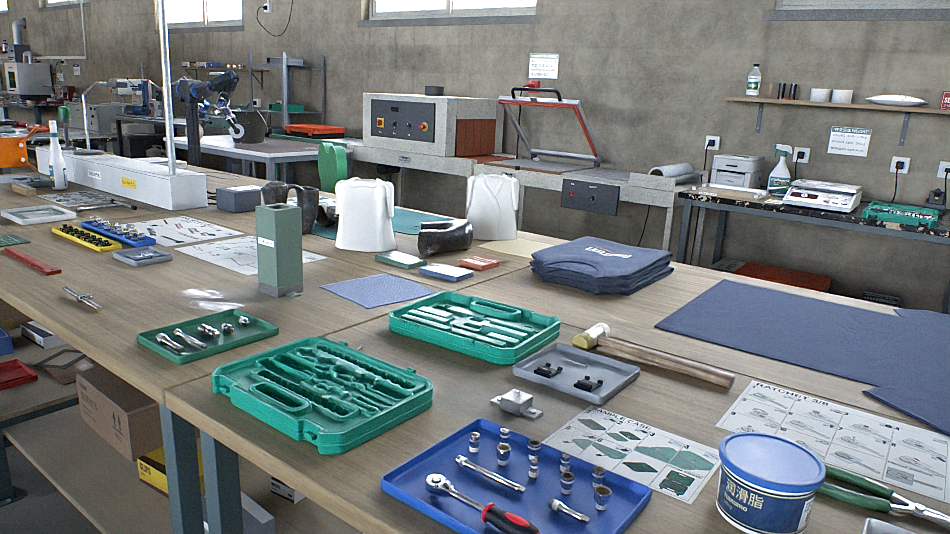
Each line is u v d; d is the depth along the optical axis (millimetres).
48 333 2470
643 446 879
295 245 1411
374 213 1812
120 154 7245
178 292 1404
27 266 1531
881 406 1029
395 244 1867
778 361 1194
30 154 9755
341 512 741
